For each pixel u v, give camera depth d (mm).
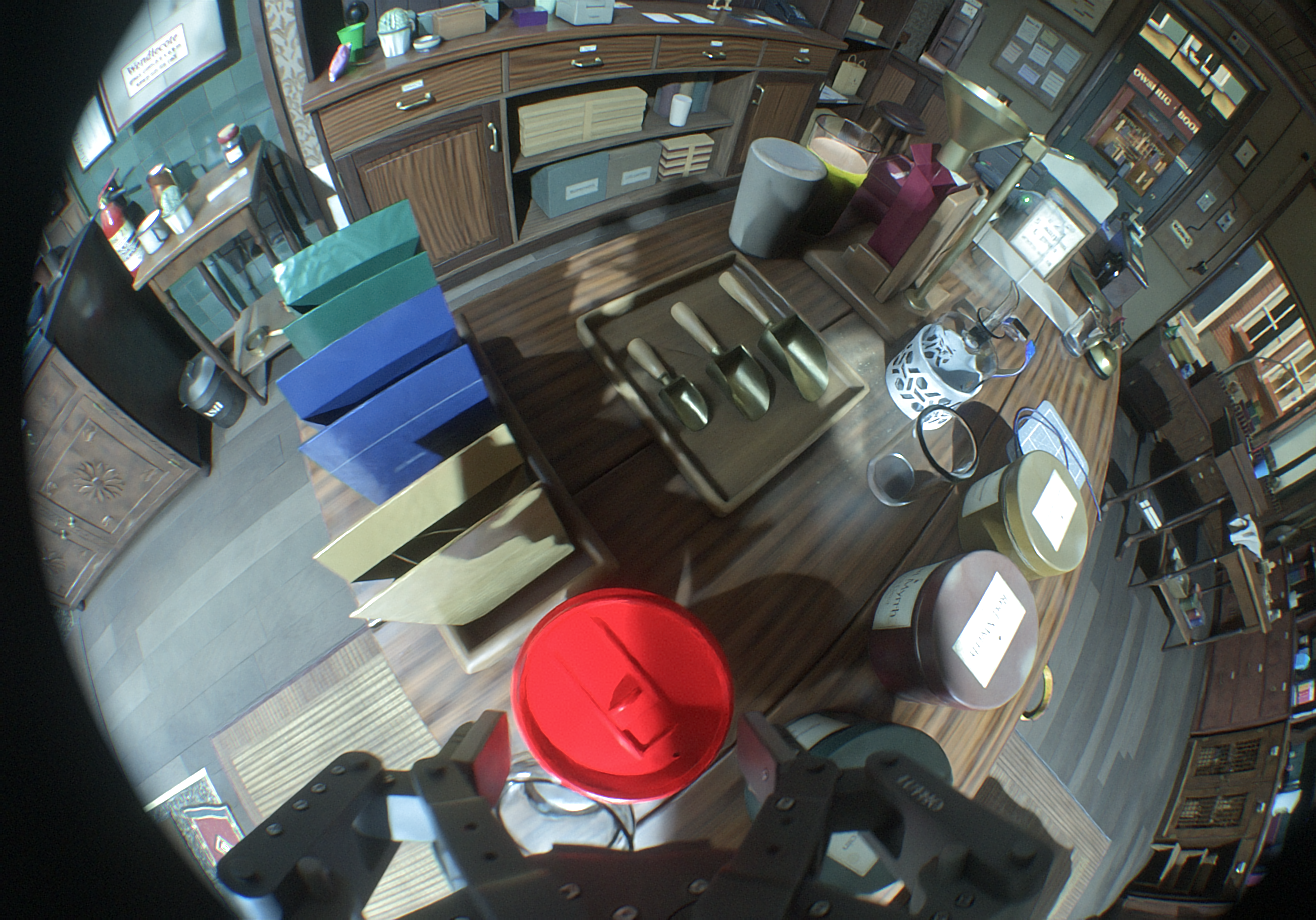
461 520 205
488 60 801
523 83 937
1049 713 1153
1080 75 1835
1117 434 2202
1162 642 1469
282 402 971
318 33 523
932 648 229
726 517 325
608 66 1075
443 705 200
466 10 679
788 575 315
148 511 479
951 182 417
